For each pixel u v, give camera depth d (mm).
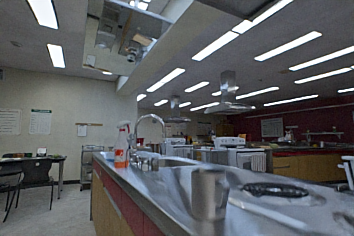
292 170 4215
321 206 484
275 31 2907
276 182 744
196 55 3782
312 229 364
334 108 7308
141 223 694
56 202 3345
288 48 3459
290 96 7230
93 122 5115
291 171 4196
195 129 11408
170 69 4508
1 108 4300
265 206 472
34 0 2356
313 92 6595
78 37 3094
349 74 4889
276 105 9120
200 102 8435
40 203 3317
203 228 384
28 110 4491
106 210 1438
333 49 3532
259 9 1035
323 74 4805
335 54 3750
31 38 3150
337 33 3049
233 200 536
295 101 8147
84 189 4251
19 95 4447
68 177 4733
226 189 391
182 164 1583
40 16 2610
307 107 8143
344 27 2928
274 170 3945
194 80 5327
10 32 3051
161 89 6281
